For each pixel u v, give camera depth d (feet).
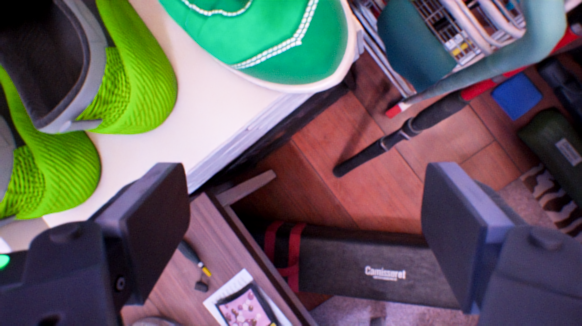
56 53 1.086
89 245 0.219
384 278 2.783
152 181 0.312
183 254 1.915
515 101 2.738
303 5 0.832
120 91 0.907
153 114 1.056
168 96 1.086
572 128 2.599
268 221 3.304
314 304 3.306
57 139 1.097
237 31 0.854
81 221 0.245
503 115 2.822
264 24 0.840
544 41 0.563
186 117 1.164
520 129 2.775
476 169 2.906
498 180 2.882
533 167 2.821
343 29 0.903
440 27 1.958
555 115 2.625
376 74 2.977
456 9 0.825
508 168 2.857
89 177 1.176
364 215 3.125
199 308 1.991
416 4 2.858
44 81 0.996
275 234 2.947
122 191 0.326
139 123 1.033
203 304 1.983
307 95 1.412
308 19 0.841
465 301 0.259
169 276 2.009
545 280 0.180
